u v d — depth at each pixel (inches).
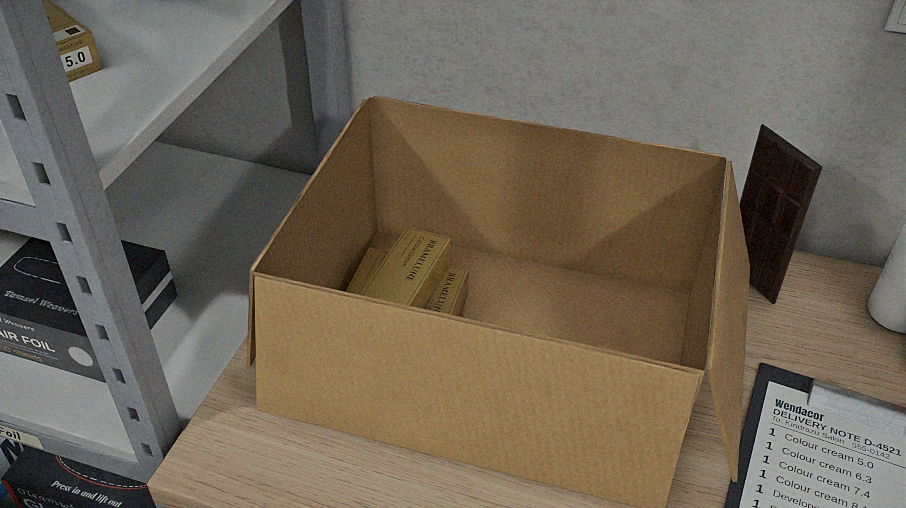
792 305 34.15
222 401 30.57
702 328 26.07
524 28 34.61
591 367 23.83
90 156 22.78
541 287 34.76
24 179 23.12
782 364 31.96
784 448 29.05
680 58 33.32
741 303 29.75
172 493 27.96
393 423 26.56
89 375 33.14
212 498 27.76
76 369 33.16
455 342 24.71
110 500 40.79
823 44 31.25
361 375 26.12
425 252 32.19
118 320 25.63
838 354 32.32
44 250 34.75
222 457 28.88
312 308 25.55
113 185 41.91
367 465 28.69
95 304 25.18
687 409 23.56
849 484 28.06
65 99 21.41
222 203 40.97
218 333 35.00
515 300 34.22
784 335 33.00
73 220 22.90
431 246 32.43
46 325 31.81
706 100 34.10
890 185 33.94
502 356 24.48
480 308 33.89
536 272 35.39
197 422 29.91
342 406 26.82
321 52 36.26
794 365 31.92
